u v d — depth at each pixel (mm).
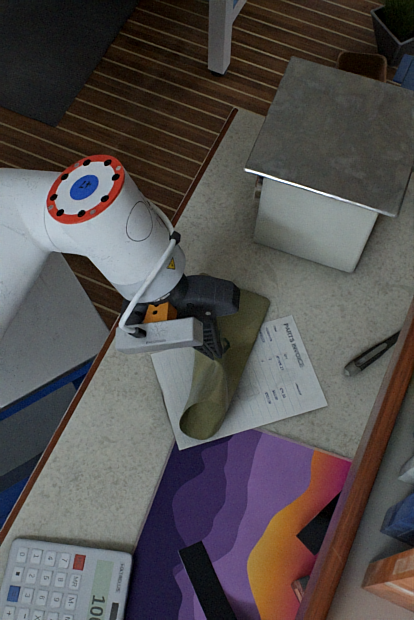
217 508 887
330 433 932
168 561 861
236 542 872
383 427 472
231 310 782
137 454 917
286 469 908
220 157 1104
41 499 892
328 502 893
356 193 856
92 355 1006
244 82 2154
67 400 1487
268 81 2157
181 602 843
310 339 985
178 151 2048
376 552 474
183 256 747
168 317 754
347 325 994
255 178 1090
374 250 1043
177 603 843
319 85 922
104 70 2164
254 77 2163
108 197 637
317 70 932
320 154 878
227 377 932
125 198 648
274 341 980
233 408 939
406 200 1079
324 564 439
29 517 883
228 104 2120
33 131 2068
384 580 407
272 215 970
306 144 884
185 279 776
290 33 2236
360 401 950
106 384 954
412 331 501
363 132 893
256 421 932
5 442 1449
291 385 954
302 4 2287
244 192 1079
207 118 2097
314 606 428
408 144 886
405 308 1006
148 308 769
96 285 1872
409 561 369
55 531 877
